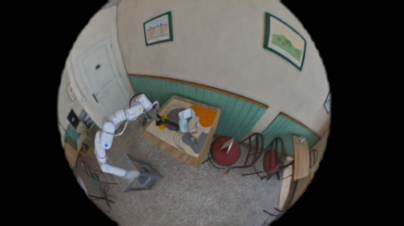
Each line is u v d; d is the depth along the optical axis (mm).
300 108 417
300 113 438
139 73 1263
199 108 978
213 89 870
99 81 854
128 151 1223
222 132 1342
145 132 759
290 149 779
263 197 520
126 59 1141
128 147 1281
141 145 1352
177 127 745
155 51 835
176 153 634
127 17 442
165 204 660
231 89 801
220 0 234
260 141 1067
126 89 1576
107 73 977
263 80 569
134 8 326
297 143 479
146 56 938
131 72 1354
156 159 1200
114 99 1335
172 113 931
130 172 518
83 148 768
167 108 986
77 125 756
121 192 581
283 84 460
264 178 800
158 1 301
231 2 216
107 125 307
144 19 505
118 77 1267
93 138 1185
